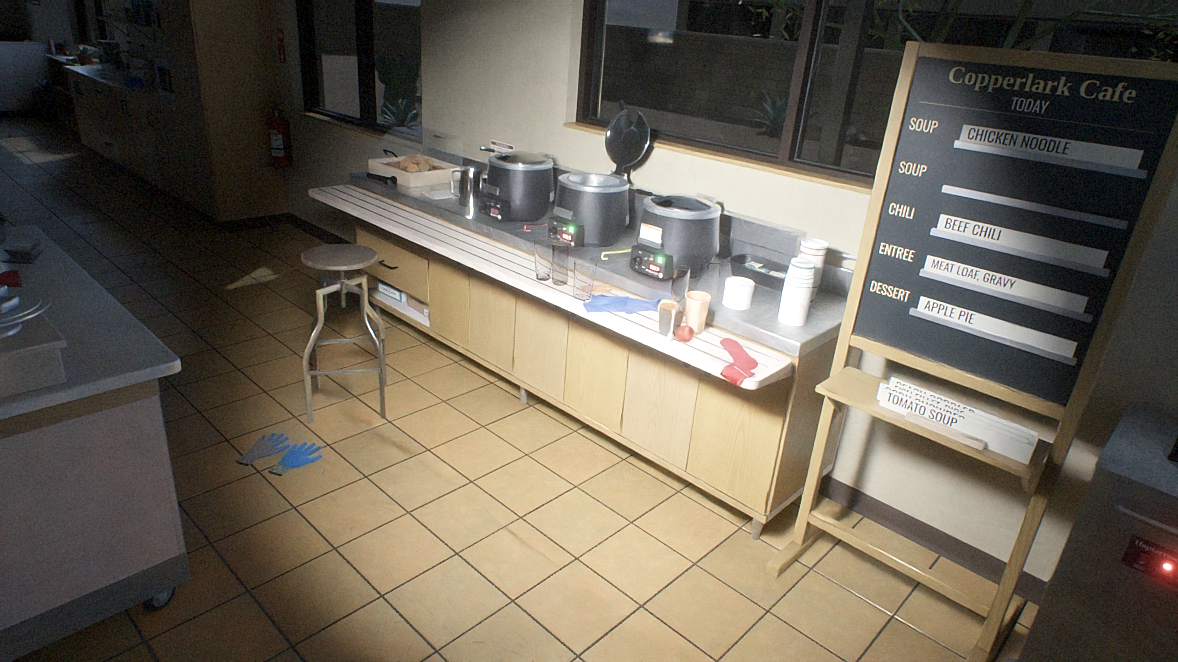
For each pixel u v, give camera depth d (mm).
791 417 2562
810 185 2872
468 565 2610
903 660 2361
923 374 2739
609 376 3097
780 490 2715
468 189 3621
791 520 2983
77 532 1976
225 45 5390
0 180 6759
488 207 3445
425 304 4117
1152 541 1846
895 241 2270
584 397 3240
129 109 6591
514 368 3547
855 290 2379
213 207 5748
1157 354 2228
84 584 2035
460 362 4062
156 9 7113
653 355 2894
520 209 3424
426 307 4116
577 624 2397
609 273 2925
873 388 2358
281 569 2527
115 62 7671
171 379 3661
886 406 2242
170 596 2364
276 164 5788
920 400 2196
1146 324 2229
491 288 3523
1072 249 1930
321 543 2659
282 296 4743
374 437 3316
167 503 2134
